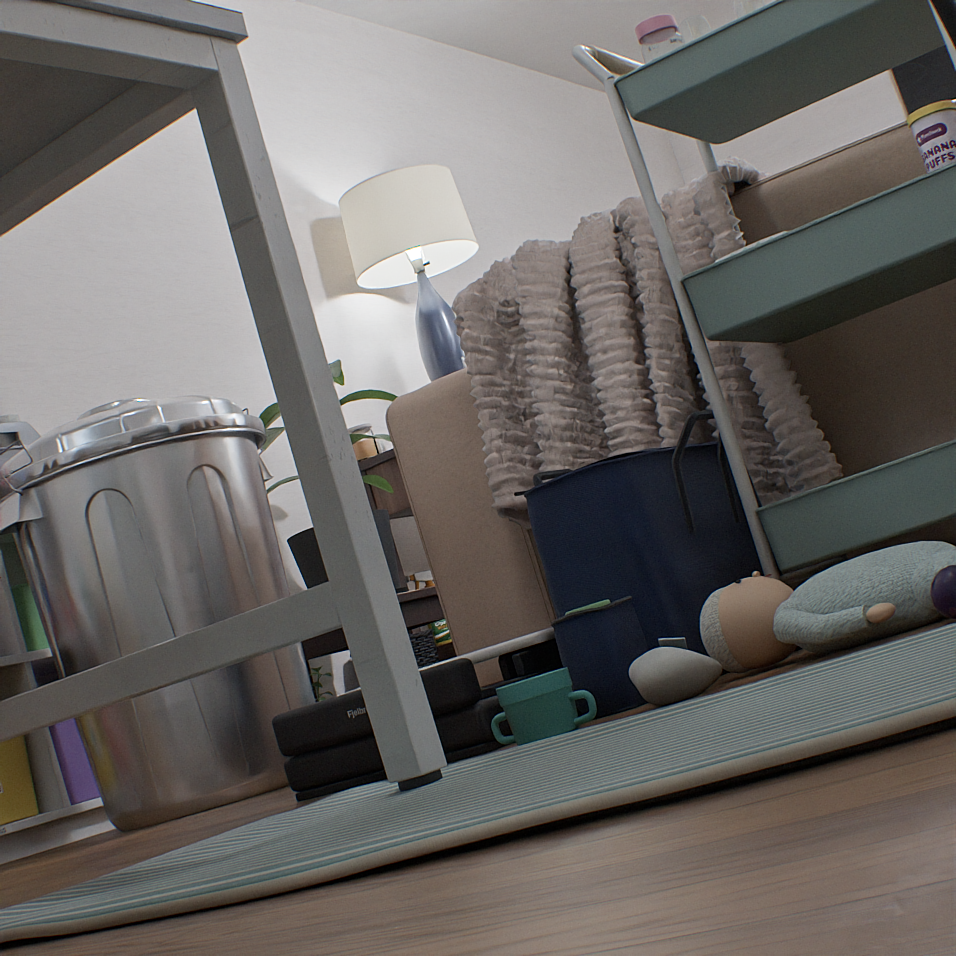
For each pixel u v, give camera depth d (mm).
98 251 4154
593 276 2501
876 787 658
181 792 2709
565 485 2018
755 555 2181
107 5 1433
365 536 1525
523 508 2508
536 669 2093
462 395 2667
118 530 2736
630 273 2508
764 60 1995
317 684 4003
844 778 718
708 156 2325
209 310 4460
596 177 6866
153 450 2760
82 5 1413
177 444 2783
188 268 4440
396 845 926
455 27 5983
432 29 5937
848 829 578
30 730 1799
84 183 4186
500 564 2648
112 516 2737
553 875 708
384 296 5212
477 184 5967
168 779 2714
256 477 2947
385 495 4594
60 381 3900
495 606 2657
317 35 5375
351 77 5471
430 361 4919
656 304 2401
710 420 2381
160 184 4448
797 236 1969
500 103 6341
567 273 2563
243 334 4553
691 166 7667
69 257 4056
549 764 1287
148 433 2740
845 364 2362
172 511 2756
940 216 1867
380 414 4988
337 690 4408
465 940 601
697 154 7645
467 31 6058
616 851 723
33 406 3799
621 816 853
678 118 2143
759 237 2415
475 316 2591
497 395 2560
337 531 1517
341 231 5124
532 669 2085
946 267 2040
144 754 2723
